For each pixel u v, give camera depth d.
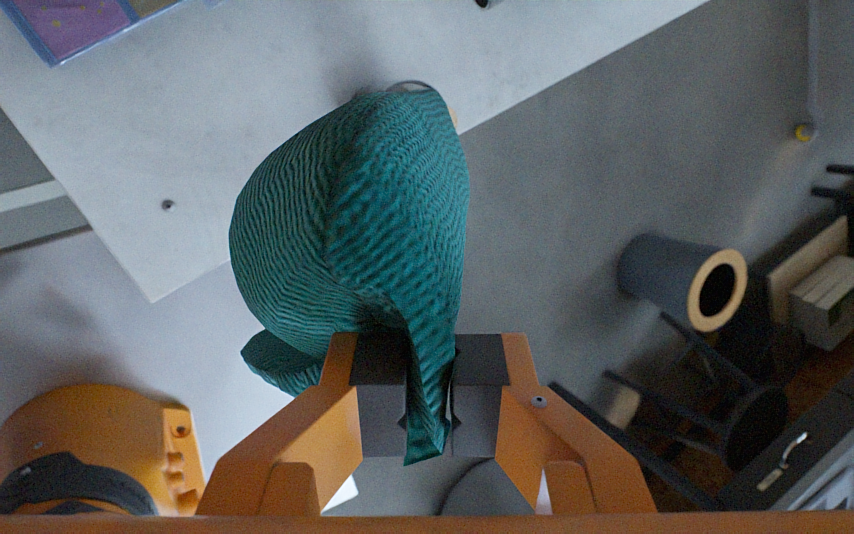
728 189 1.886
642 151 1.649
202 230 0.315
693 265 1.491
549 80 0.390
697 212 1.847
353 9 0.316
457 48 0.352
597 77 1.492
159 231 0.305
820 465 1.178
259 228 0.112
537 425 0.082
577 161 1.547
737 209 1.942
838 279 1.964
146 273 0.308
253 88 0.305
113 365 0.478
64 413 0.439
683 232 1.844
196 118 0.296
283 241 0.101
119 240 0.297
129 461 0.421
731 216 1.938
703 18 1.603
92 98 0.272
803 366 2.155
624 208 1.685
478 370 0.092
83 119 0.273
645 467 1.991
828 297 1.917
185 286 0.486
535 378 0.091
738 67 1.731
